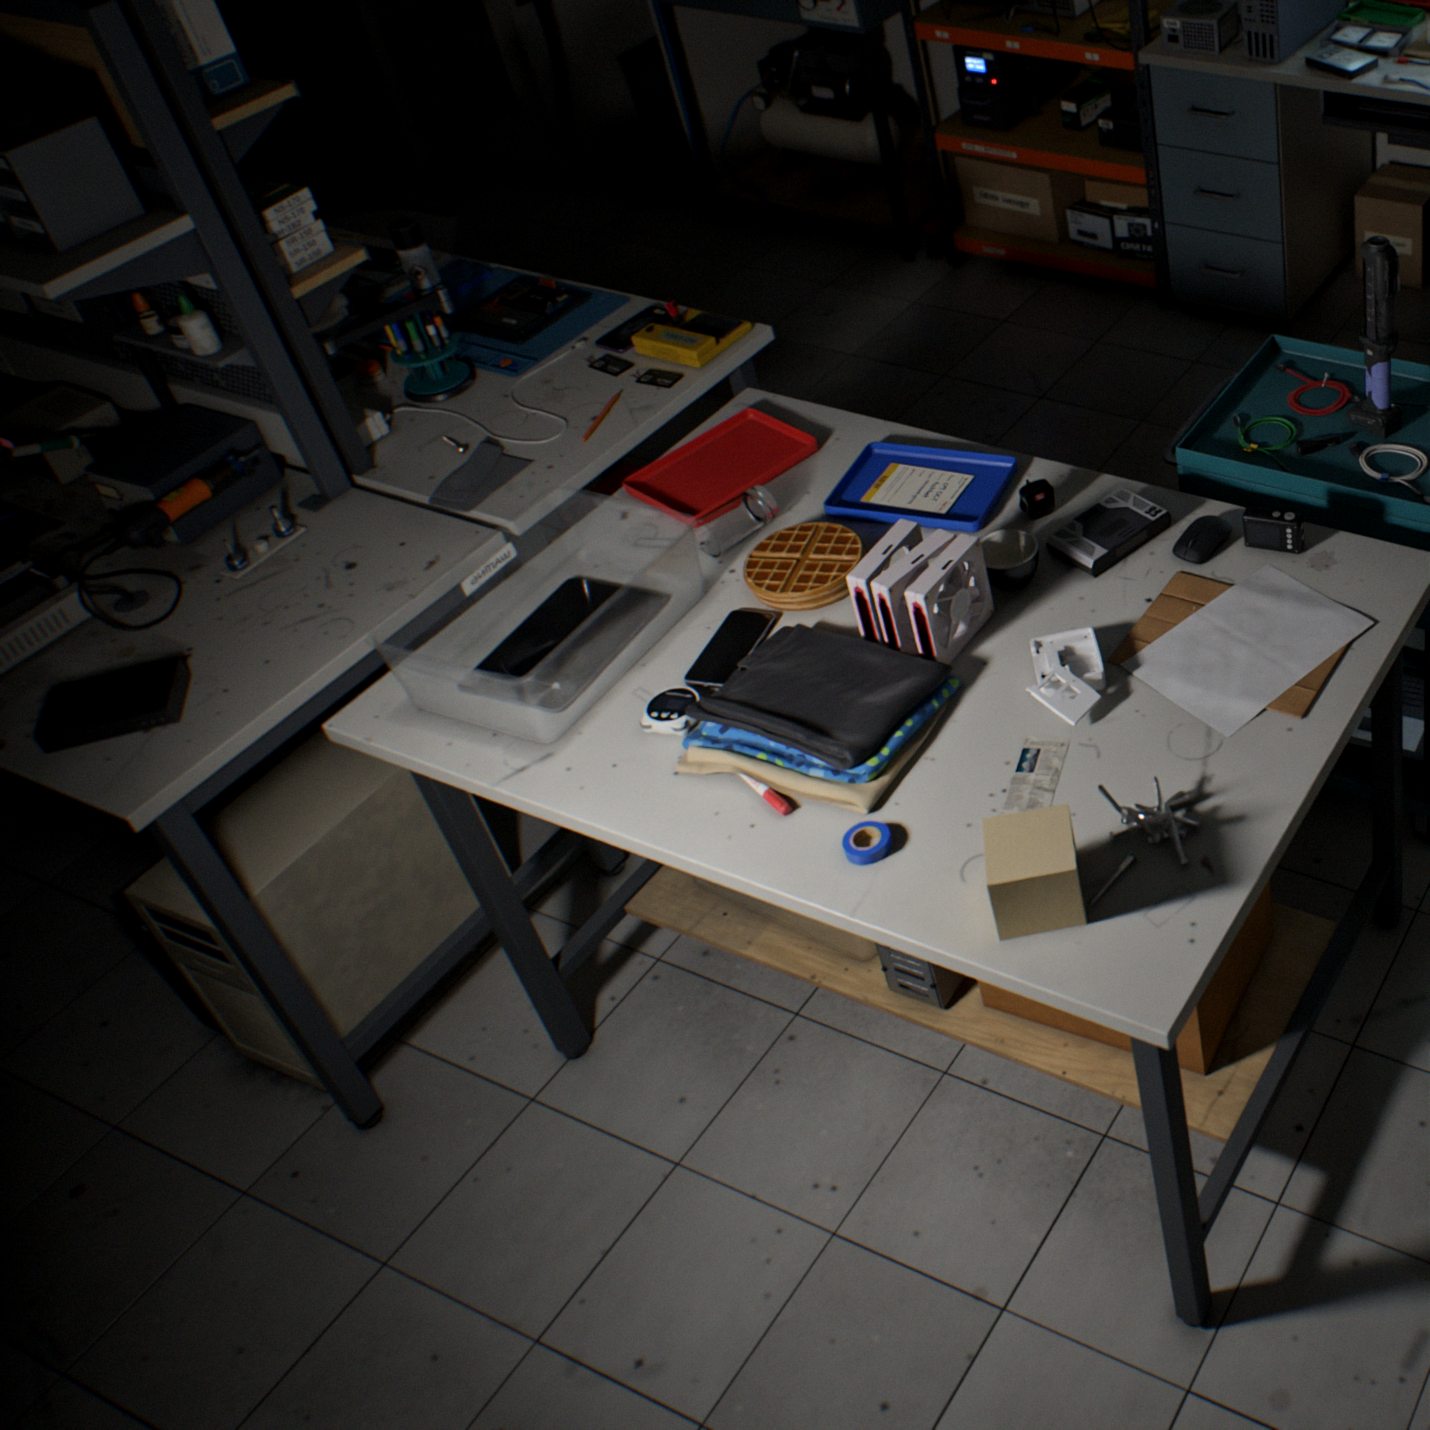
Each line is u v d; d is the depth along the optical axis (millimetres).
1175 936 1915
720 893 2777
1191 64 4055
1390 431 2730
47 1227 2530
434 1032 2791
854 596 2255
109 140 2467
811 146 5043
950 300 4709
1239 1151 2363
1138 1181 2536
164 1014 2837
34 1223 2536
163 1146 2635
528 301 3159
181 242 2376
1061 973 1878
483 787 2146
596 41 5275
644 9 5428
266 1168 2599
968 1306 2389
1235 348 4456
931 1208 2511
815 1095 2672
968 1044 2544
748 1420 2272
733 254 4969
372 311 2783
